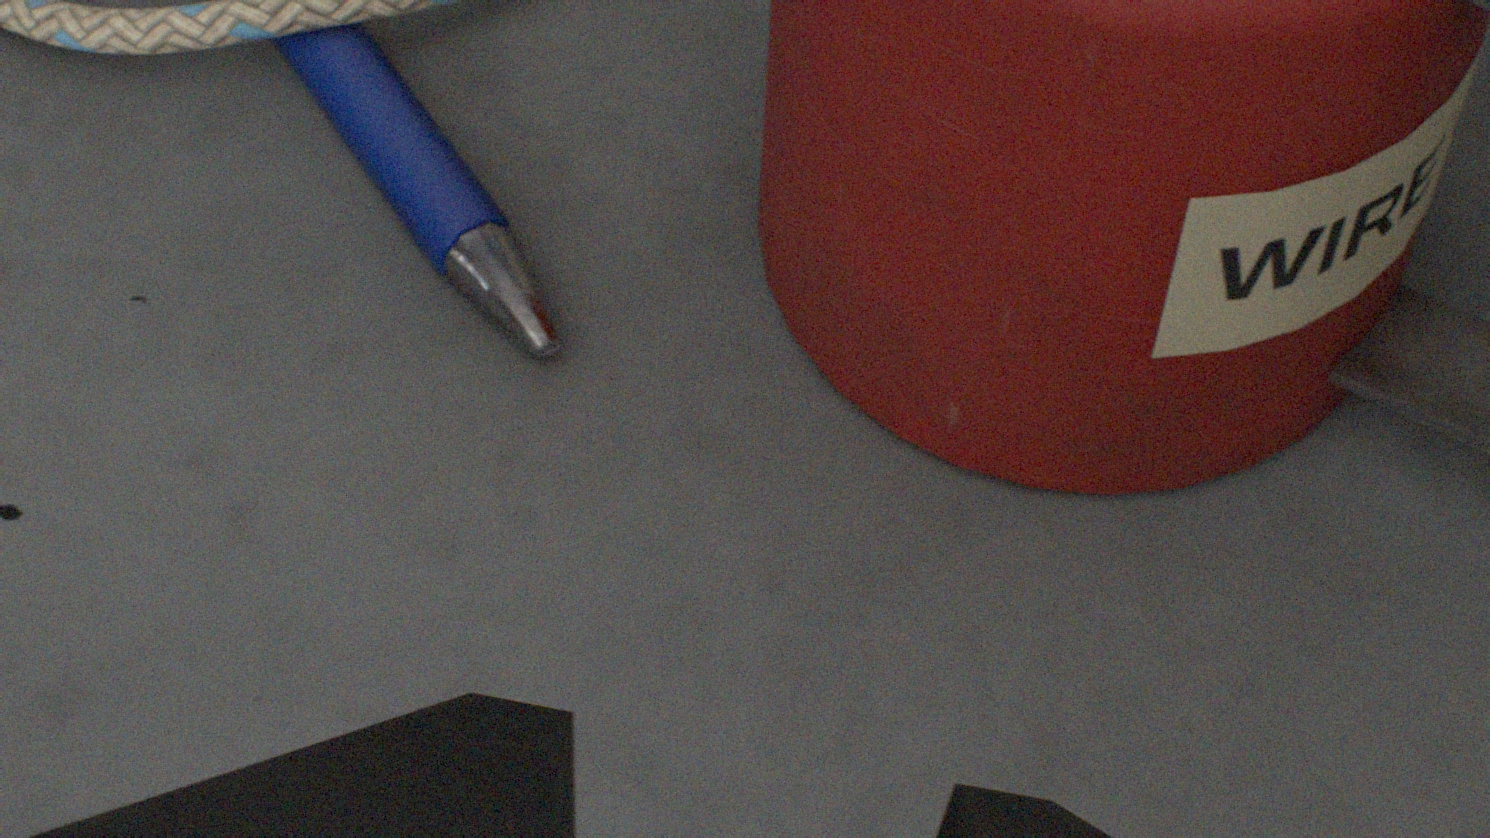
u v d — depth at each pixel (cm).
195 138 32.3
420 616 28.6
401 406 30.2
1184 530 29.6
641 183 32.1
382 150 31.3
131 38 31.9
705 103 32.9
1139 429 28.6
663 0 33.9
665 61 33.3
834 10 26.3
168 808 9.0
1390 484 30.0
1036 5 24.2
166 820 8.9
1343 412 30.6
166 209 31.7
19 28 32.6
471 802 9.7
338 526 29.2
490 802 9.7
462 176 31.0
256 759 27.6
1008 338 27.8
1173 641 28.8
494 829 9.5
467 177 31.1
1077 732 28.1
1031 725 28.1
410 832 9.3
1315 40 24.2
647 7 33.8
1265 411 29.0
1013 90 25.1
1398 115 25.8
